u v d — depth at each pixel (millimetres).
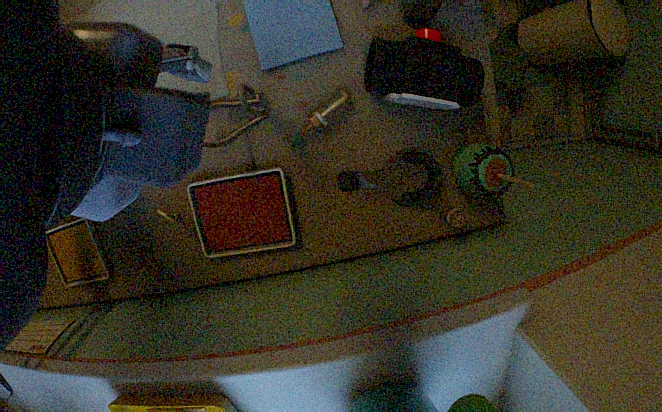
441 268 424
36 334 297
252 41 358
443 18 394
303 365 243
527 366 256
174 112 52
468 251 458
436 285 384
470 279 382
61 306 400
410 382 272
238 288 451
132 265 413
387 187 456
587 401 166
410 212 478
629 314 235
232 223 416
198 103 61
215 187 396
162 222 406
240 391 240
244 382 237
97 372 214
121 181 63
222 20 338
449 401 296
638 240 361
